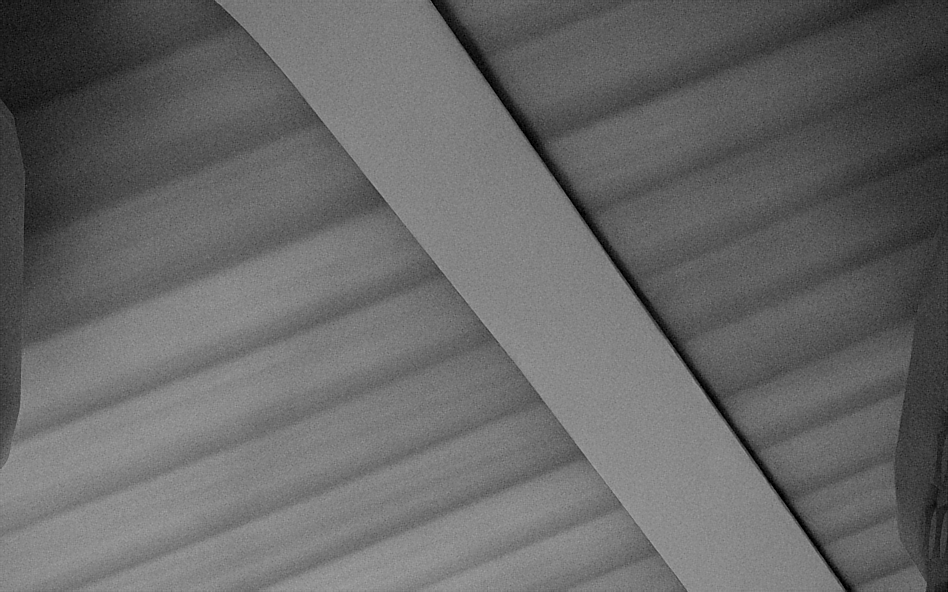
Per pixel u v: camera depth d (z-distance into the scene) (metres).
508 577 0.192
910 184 0.181
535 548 0.191
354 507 0.186
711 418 0.186
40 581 0.184
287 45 0.164
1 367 0.147
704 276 0.182
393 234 0.175
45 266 0.171
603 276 0.178
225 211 0.172
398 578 0.190
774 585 0.195
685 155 0.176
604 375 0.182
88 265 0.172
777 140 0.177
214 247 0.173
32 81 0.164
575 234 0.176
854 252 0.183
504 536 0.190
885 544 0.197
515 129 0.170
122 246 0.172
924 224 0.183
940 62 0.176
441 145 0.170
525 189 0.173
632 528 0.192
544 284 0.177
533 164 0.172
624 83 0.172
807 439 0.191
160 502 0.183
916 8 0.174
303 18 0.163
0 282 0.145
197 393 0.179
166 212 0.171
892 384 0.190
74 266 0.172
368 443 0.183
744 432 0.189
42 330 0.174
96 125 0.167
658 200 0.178
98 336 0.175
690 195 0.178
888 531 0.197
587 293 0.178
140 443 0.180
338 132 0.168
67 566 0.184
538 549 0.191
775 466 0.191
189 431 0.180
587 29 0.170
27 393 0.176
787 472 0.192
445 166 0.171
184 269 0.173
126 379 0.177
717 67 0.173
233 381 0.179
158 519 0.183
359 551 0.188
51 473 0.180
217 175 0.170
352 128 0.168
